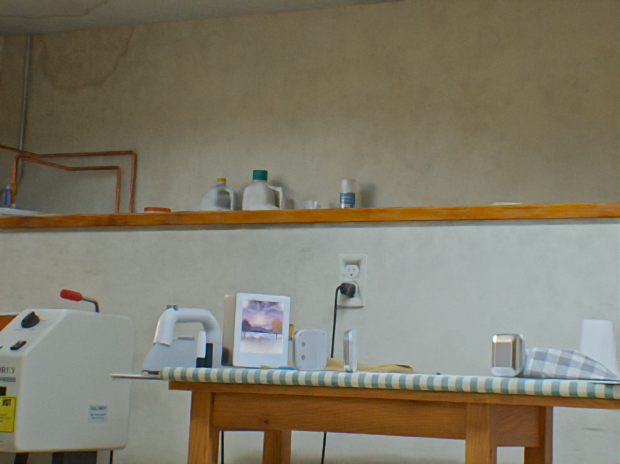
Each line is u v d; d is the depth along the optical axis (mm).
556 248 3256
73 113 7153
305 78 6602
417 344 3372
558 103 6049
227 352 3081
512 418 2908
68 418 3398
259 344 3095
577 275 3226
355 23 6527
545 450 3021
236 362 3058
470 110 6219
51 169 7164
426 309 3374
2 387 3286
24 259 3908
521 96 6126
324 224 3523
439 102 6289
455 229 3370
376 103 6424
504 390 2744
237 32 6799
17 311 3894
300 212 3543
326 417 2940
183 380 3056
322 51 6582
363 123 6438
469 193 6167
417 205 6266
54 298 3847
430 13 6369
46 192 7157
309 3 6538
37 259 3889
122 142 7000
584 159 5965
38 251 3892
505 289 3296
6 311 3910
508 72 6167
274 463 3291
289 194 6553
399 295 3409
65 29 7215
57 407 3366
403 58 6396
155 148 6911
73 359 3419
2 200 7270
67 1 6694
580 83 6019
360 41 6503
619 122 5922
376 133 6403
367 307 3441
